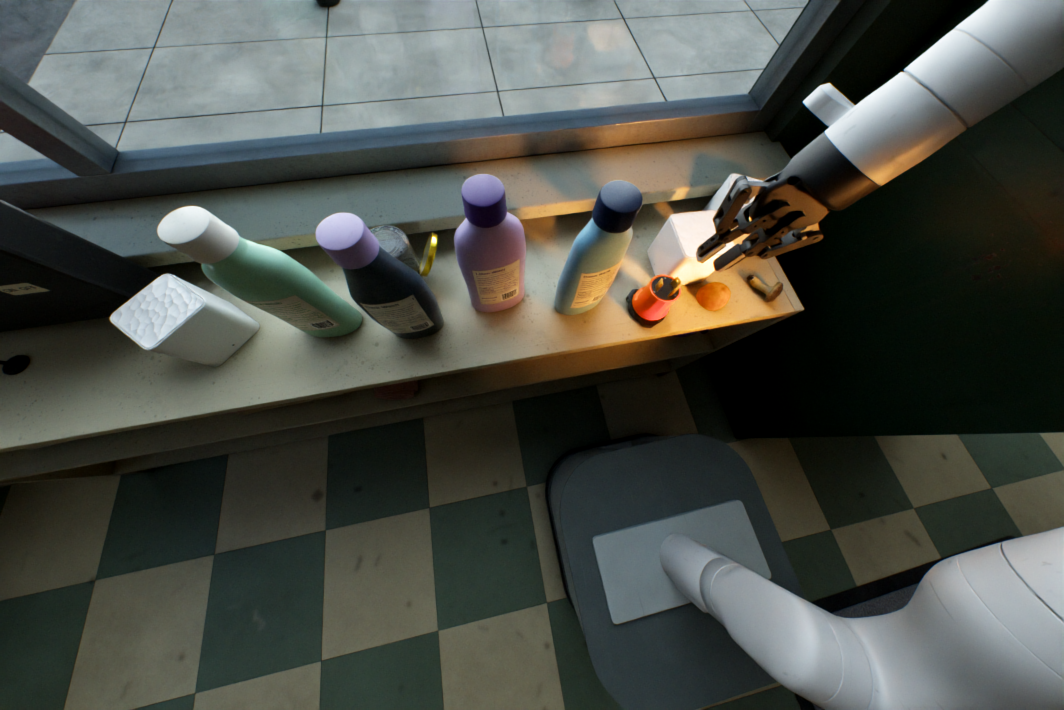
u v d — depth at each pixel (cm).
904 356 54.0
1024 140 38.8
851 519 92.3
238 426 64.5
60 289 37.8
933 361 50.5
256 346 47.3
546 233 57.0
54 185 45.0
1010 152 39.9
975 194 43.4
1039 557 21.3
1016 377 42.5
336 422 87.2
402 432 96.3
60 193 46.2
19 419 42.4
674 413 101.6
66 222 46.8
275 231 47.6
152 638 76.9
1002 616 21.6
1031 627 20.5
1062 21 18.0
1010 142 39.8
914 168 48.9
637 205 29.6
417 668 76.7
